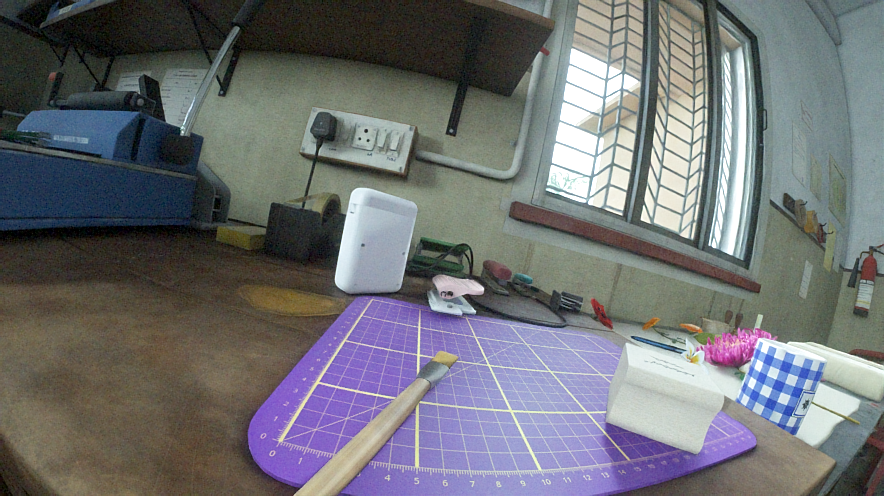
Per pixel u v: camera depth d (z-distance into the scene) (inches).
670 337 22.42
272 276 9.78
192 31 15.43
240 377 3.85
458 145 23.61
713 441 4.27
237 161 21.13
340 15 15.16
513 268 25.38
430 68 21.25
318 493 2.09
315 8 14.36
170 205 10.38
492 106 23.58
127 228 8.91
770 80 28.19
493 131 23.84
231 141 20.81
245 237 12.58
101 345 2.64
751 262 30.03
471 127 23.57
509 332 10.17
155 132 8.32
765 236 30.30
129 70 17.29
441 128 23.26
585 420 5.02
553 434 4.43
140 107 8.56
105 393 2.00
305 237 13.55
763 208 29.58
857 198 34.80
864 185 32.43
